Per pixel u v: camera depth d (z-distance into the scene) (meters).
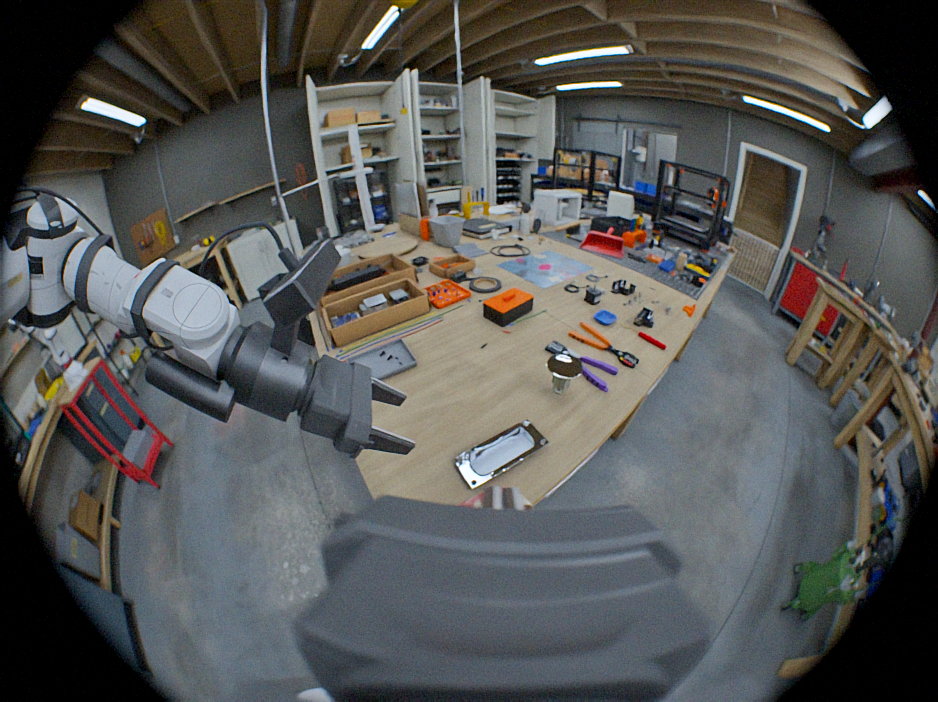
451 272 0.956
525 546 0.056
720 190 1.034
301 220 2.989
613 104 3.082
